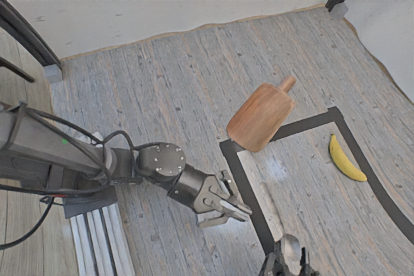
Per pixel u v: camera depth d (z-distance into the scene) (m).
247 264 0.560
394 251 0.598
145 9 0.688
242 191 0.624
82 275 0.500
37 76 1.720
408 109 0.761
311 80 0.775
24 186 0.383
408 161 0.692
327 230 0.602
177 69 0.751
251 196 0.621
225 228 0.587
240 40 0.815
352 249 0.589
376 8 0.808
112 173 0.378
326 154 0.681
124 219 0.578
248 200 0.617
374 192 0.649
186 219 0.588
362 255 0.586
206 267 0.552
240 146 0.670
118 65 0.741
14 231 1.342
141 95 0.708
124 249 0.526
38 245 1.321
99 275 0.504
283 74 0.775
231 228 0.588
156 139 0.660
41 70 1.741
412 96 0.770
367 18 0.835
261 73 0.770
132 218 0.580
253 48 0.806
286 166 0.659
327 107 0.741
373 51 0.833
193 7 0.734
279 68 0.783
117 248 0.529
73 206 0.545
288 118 0.716
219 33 0.820
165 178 0.384
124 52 0.761
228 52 0.792
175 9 0.724
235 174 0.640
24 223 1.357
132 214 0.583
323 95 0.757
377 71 0.813
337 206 0.627
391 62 0.804
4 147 0.239
